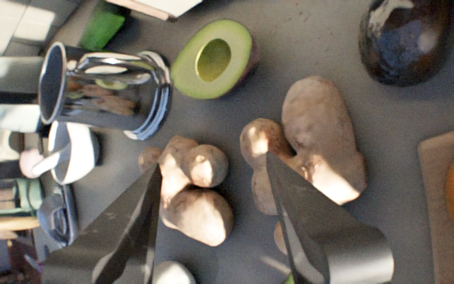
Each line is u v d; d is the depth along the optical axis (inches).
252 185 8.89
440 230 6.02
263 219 9.98
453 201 5.20
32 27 21.03
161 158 10.99
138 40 14.56
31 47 23.99
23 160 21.60
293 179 4.62
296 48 9.25
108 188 16.13
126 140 14.96
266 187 8.21
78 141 14.69
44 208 18.74
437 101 6.64
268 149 8.38
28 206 22.28
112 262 3.44
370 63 7.22
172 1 10.55
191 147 10.80
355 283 2.87
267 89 9.93
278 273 9.57
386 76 6.97
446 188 5.62
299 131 7.60
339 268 2.87
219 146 11.17
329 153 7.22
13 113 17.67
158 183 5.43
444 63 6.37
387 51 6.50
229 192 10.87
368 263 2.87
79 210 18.76
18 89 17.39
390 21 6.14
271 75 9.83
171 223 11.18
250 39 8.53
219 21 9.39
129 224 4.07
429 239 6.67
